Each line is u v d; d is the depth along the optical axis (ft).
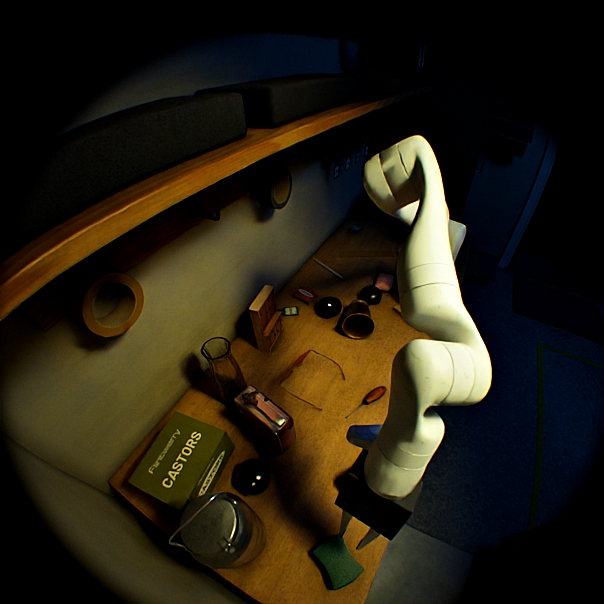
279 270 3.436
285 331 3.113
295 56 2.246
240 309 2.984
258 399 2.071
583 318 6.959
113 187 0.751
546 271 7.874
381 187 1.324
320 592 1.602
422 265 1.048
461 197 4.466
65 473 1.668
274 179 2.280
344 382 2.652
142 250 1.692
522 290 7.777
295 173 2.996
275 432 1.959
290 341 3.013
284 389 2.520
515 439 4.931
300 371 2.749
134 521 1.897
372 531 1.403
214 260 2.387
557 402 5.368
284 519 1.908
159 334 2.127
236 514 1.347
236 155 0.984
